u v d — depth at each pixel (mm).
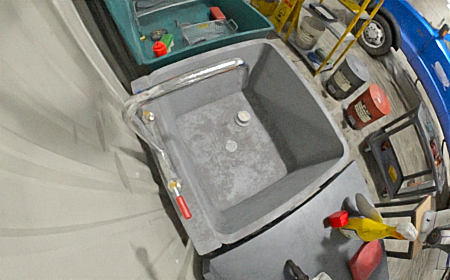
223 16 867
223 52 620
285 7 1748
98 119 306
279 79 708
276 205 452
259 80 849
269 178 772
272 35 1977
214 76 243
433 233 88
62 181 130
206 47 625
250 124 863
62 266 72
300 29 1644
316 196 445
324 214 425
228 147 812
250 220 440
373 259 333
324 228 409
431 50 844
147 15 952
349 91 1456
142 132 286
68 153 168
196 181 571
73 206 136
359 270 323
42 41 132
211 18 944
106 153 289
